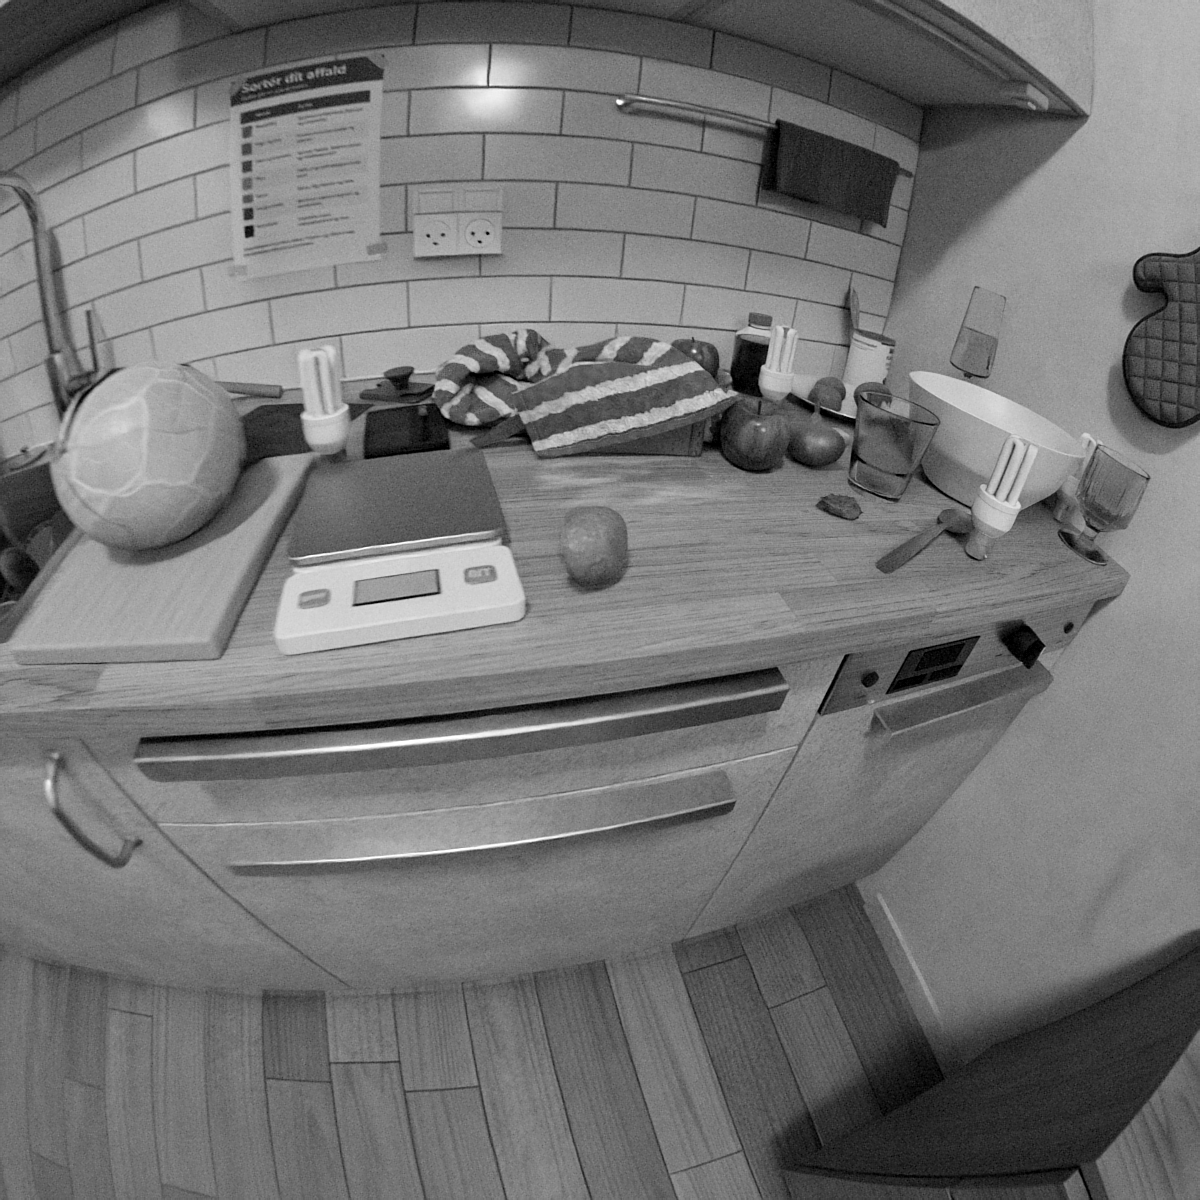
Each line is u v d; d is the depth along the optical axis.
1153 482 0.418
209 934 0.501
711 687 0.351
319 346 0.643
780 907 0.909
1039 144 0.406
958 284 0.648
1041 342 0.536
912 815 0.779
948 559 0.429
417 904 0.519
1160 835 0.403
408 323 0.666
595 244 0.657
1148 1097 0.130
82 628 0.249
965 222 0.591
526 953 0.717
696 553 0.395
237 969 0.601
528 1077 0.725
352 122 0.459
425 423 0.519
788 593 0.367
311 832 0.381
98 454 0.235
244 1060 0.627
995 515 0.393
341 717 0.282
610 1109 0.687
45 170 0.291
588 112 0.529
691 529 0.421
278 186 0.482
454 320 0.679
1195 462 0.355
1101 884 0.481
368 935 0.560
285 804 0.359
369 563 0.329
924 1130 0.375
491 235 0.598
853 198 0.621
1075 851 0.536
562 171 0.578
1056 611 0.489
